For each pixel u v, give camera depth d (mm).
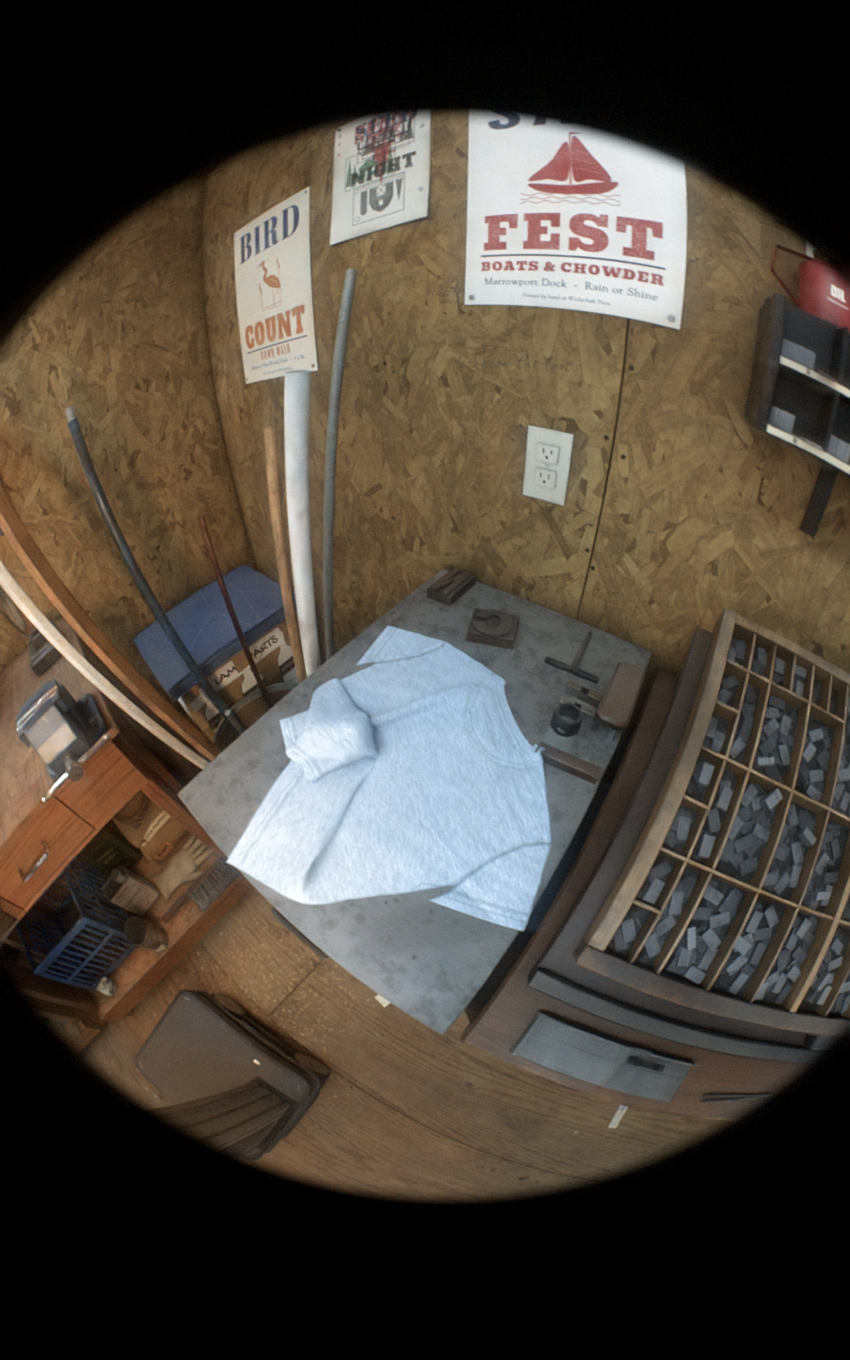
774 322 163
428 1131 513
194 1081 409
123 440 685
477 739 492
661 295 285
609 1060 221
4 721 456
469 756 474
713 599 498
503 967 441
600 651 611
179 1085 380
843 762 293
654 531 499
